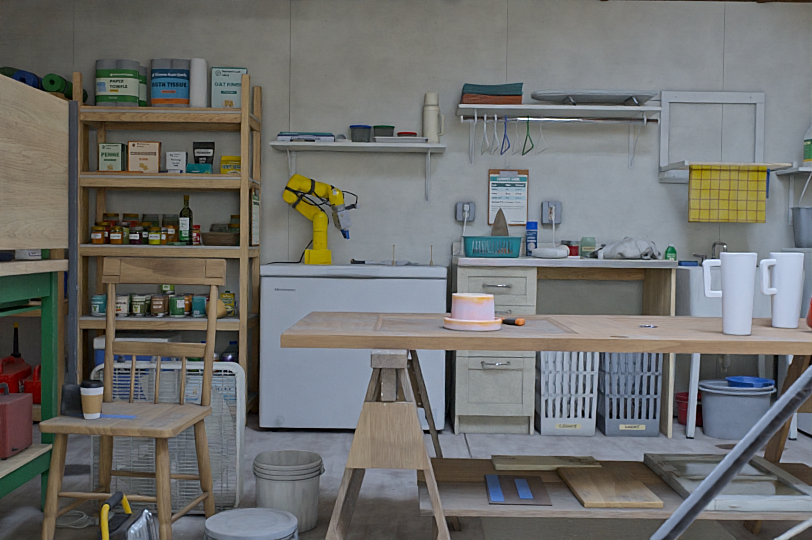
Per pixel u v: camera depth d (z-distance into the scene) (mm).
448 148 5114
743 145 5110
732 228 5124
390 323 2814
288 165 5118
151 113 4686
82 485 3571
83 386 2622
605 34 5093
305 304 4553
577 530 3093
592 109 4812
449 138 5112
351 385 4565
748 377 4769
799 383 1071
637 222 5124
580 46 5095
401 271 4543
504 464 2892
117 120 4688
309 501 3051
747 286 2568
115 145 4905
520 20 5091
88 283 5141
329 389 4565
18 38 5100
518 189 5105
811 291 4623
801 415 4721
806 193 5117
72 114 3187
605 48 5095
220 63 5102
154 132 5115
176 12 5094
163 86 4844
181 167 5000
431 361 4560
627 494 2565
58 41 5100
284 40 5097
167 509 2547
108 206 5128
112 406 2844
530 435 4598
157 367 2909
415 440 2308
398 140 4847
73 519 3142
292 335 2358
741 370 5148
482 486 2695
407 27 5094
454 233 5128
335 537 2333
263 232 5130
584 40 5094
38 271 2949
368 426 2310
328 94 5106
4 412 2950
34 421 4786
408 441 2309
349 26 5094
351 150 5066
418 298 4551
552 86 5102
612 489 2615
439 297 4550
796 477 2848
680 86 5100
